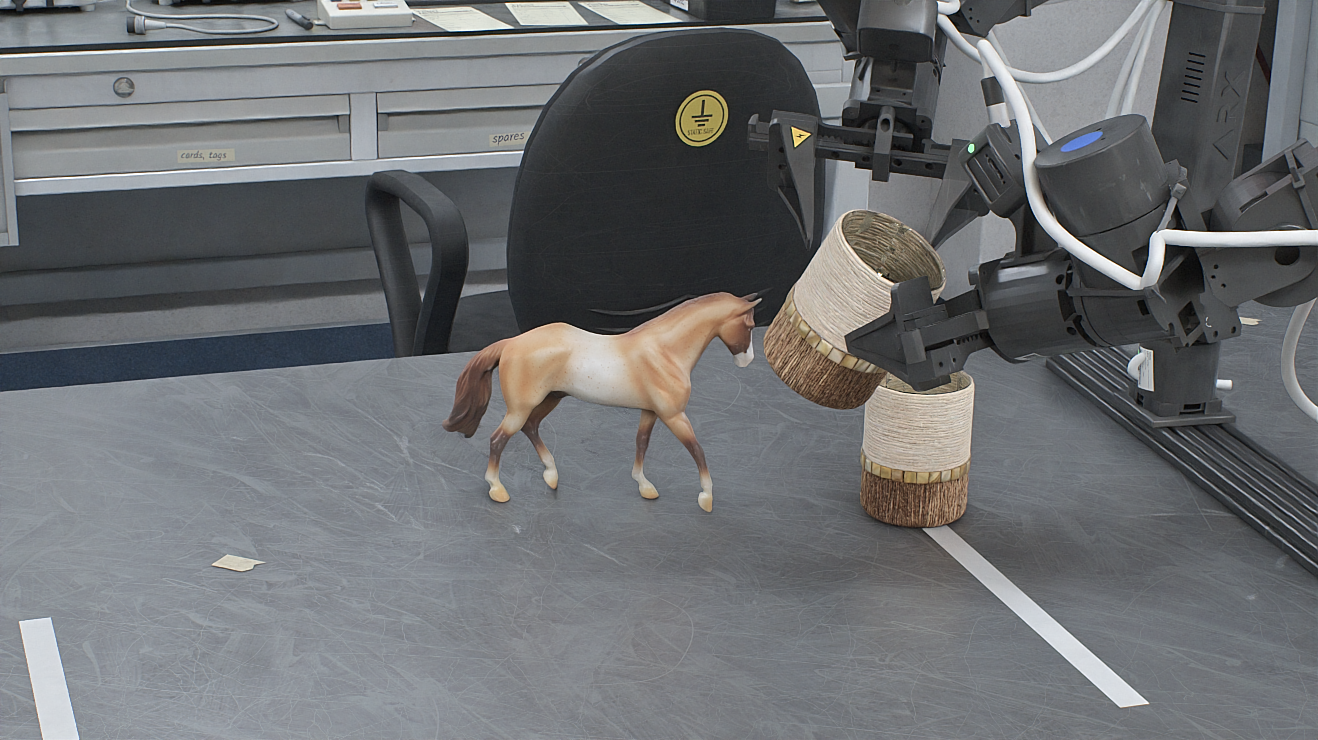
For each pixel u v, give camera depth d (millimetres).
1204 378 1685
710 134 2844
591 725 1255
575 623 1382
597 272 2870
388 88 3372
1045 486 1619
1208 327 1653
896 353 1254
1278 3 4845
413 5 3581
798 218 1384
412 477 1612
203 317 4281
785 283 3015
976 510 1572
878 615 1402
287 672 1310
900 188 4685
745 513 1559
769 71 2858
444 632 1366
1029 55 4404
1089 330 1178
